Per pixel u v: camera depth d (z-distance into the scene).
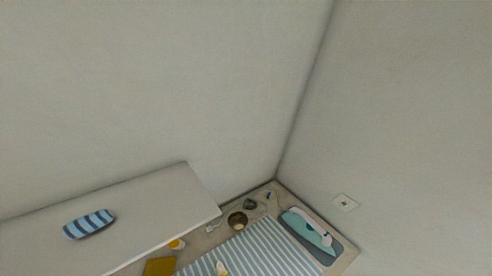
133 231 0.280
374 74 0.349
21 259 0.243
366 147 0.443
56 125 0.236
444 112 0.294
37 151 0.246
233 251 0.583
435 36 0.260
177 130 0.358
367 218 0.567
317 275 0.527
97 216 0.270
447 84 0.275
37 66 0.187
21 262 0.240
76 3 0.171
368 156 0.451
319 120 0.524
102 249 0.256
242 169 0.681
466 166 0.305
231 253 0.578
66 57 0.194
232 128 0.455
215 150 0.485
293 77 0.439
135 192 0.350
